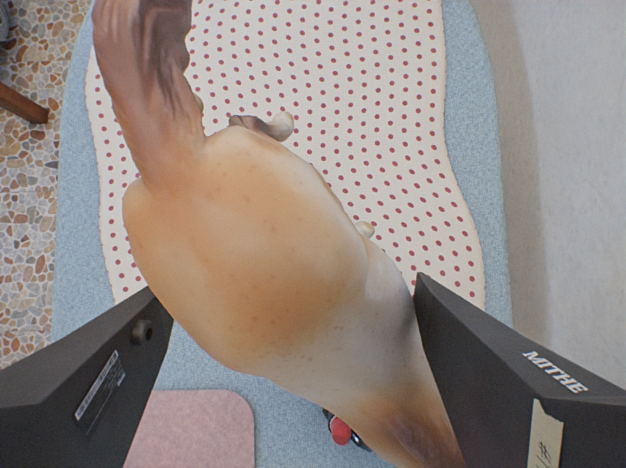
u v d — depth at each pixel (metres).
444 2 0.366
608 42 0.289
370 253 0.112
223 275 0.089
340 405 0.117
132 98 0.087
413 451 0.116
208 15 0.373
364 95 0.359
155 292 0.100
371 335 0.108
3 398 0.070
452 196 0.347
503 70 0.461
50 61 1.326
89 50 0.375
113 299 0.352
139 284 0.350
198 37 0.371
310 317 0.093
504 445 0.084
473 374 0.093
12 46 1.337
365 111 0.358
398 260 0.344
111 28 0.092
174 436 0.334
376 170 0.352
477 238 0.342
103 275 0.354
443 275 0.341
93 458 0.085
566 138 0.342
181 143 0.088
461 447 0.101
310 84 0.363
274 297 0.090
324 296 0.092
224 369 0.342
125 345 0.094
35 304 1.249
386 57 0.362
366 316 0.103
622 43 0.275
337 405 0.118
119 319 0.096
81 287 0.354
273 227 0.089
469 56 0.360
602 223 0.300
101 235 0.354
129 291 0.350
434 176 0.349
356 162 0.353
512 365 0.081
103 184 0.360
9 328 1.245
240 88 0.365
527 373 0.078
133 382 0.099
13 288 1.257
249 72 0.366
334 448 0.332
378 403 0.115
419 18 0.364
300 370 0.104
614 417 0.058
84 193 0.362
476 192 0.348
